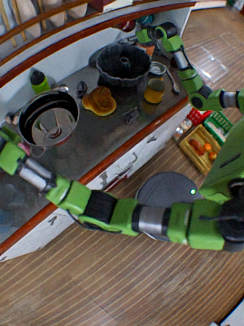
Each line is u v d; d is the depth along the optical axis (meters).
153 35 0.636
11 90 0.675
